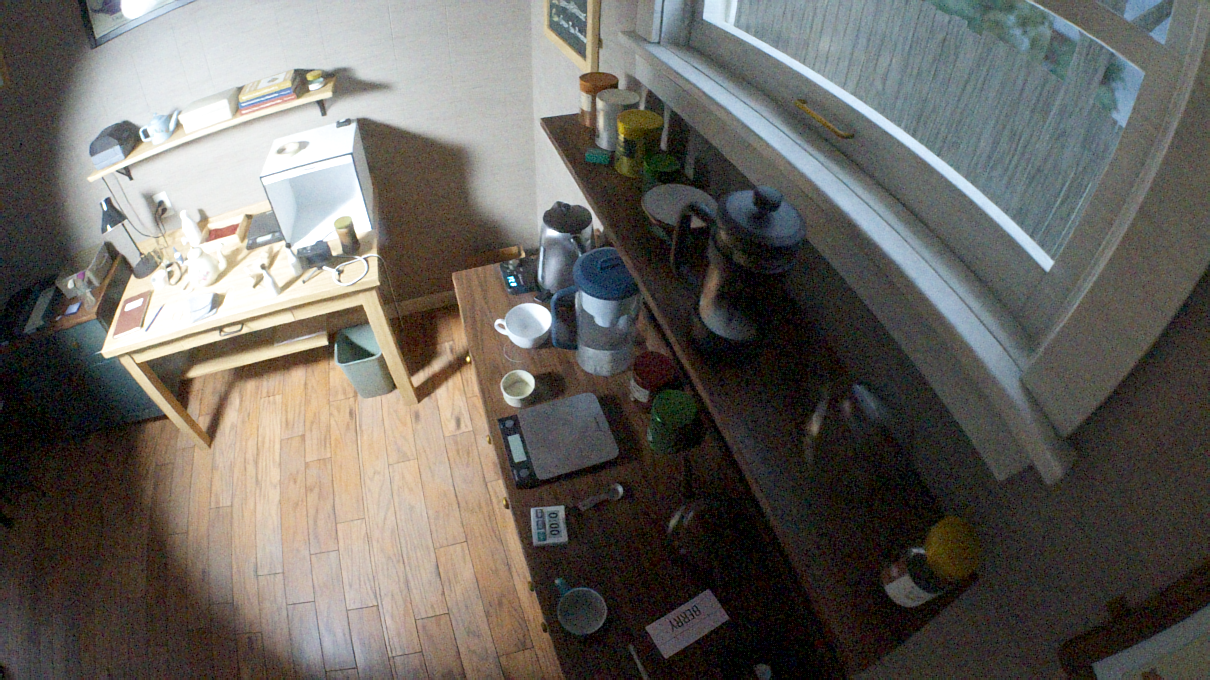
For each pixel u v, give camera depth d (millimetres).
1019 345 361
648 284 693
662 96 879
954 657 417
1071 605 264
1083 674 212
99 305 1388
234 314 1431
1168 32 153
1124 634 180
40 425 1748
